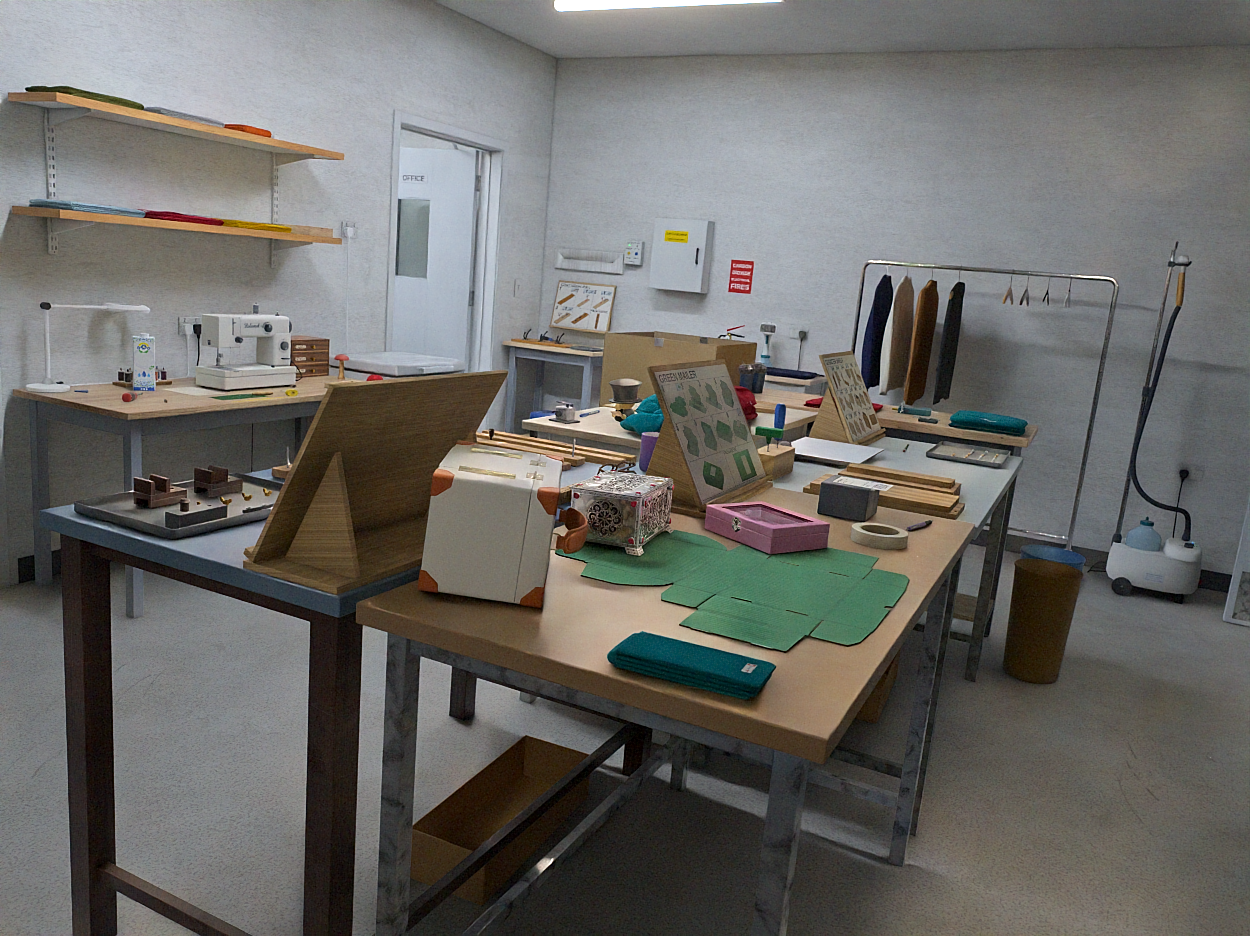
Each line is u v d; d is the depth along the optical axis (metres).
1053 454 5.314
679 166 6.055
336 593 1.397
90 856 1.803
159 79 3.842
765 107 5.761
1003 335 5.344
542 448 2.592
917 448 3.405
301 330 4.734
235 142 4.095
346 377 4.696
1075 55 5.000
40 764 2.457
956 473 2.972
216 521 1.645
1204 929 2.208
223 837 2.225
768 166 5.802
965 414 3.605
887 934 2.092
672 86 6.003
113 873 1.806
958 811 2.626
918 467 3.019
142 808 2.309
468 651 1.296
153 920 1.936
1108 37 4.750
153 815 2.285
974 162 5.288
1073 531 5.010
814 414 3.612
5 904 1.944
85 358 3.759
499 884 2.127
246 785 2.445
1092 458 5.229
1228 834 2.631
